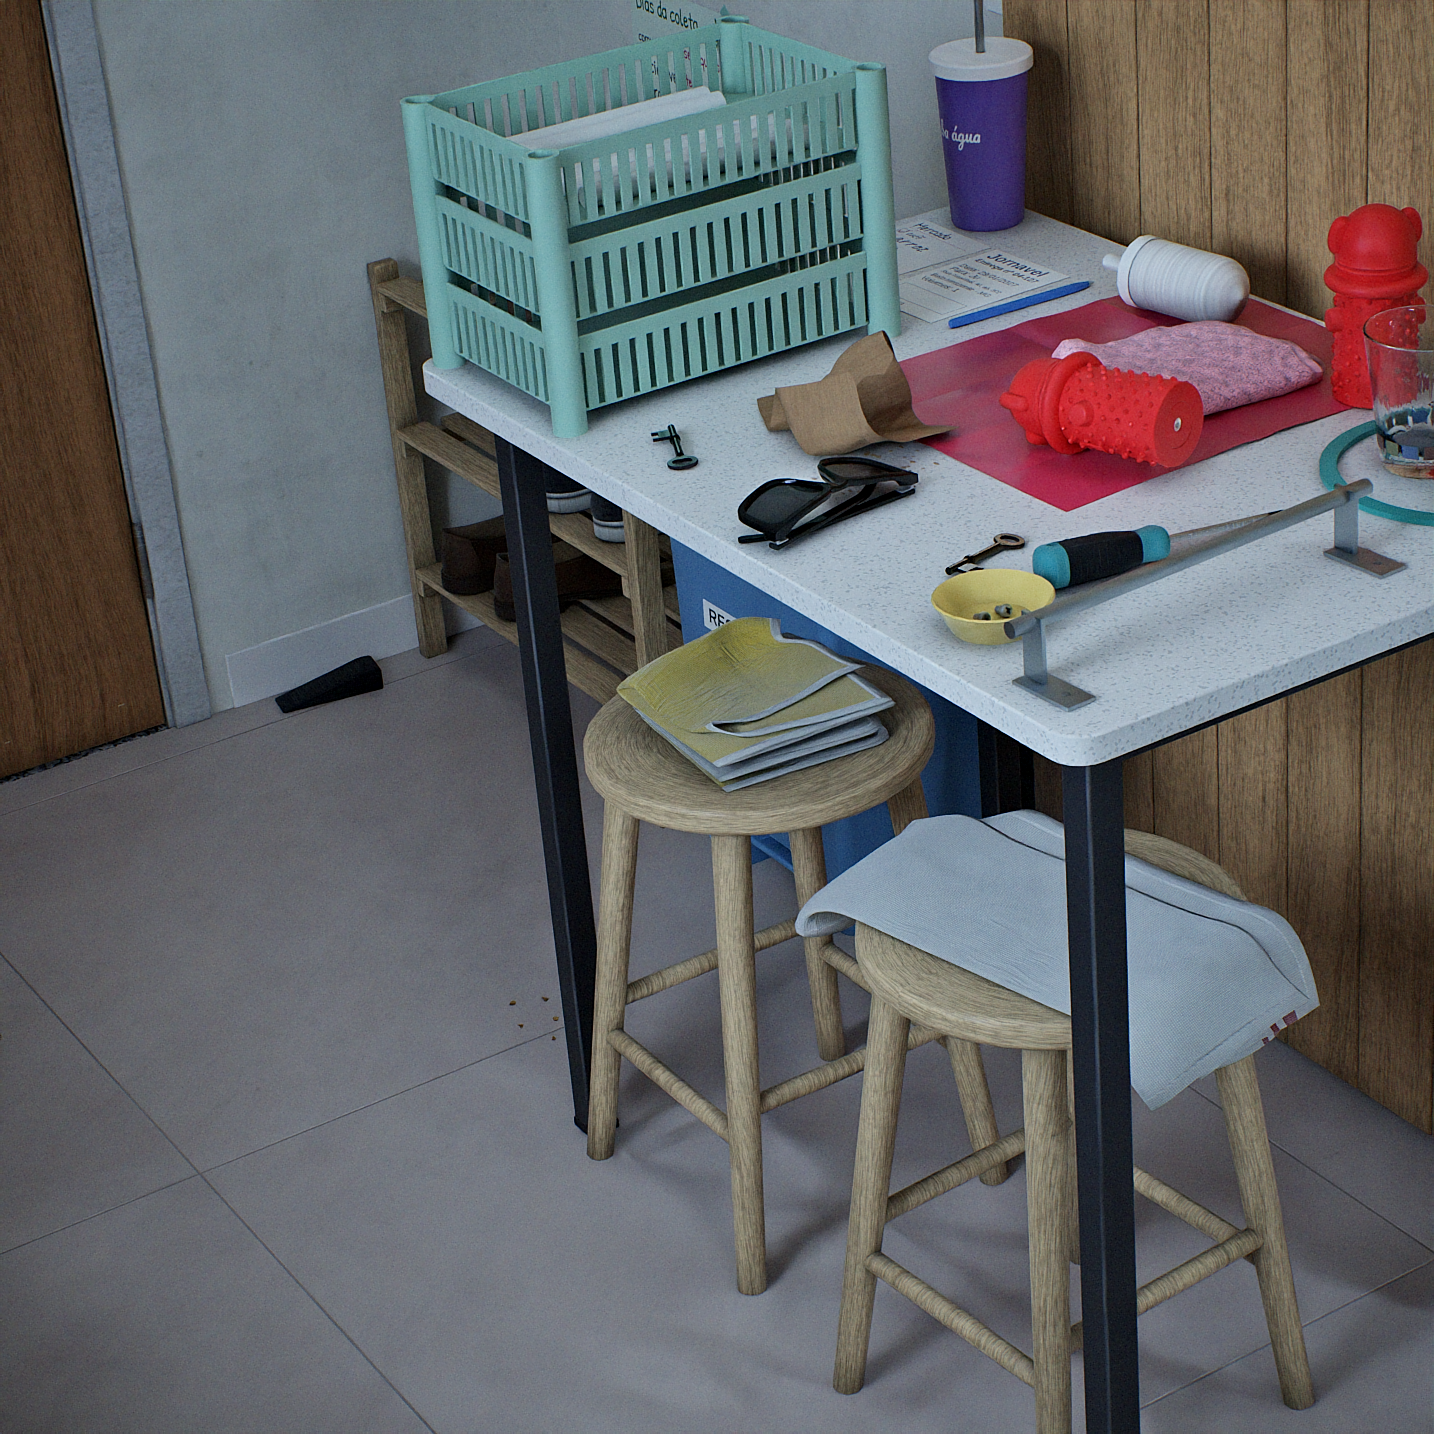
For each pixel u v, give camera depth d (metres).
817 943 3.080
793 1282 2.867
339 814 3.692
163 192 3.670
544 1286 2.891
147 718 3.896
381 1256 2.950
